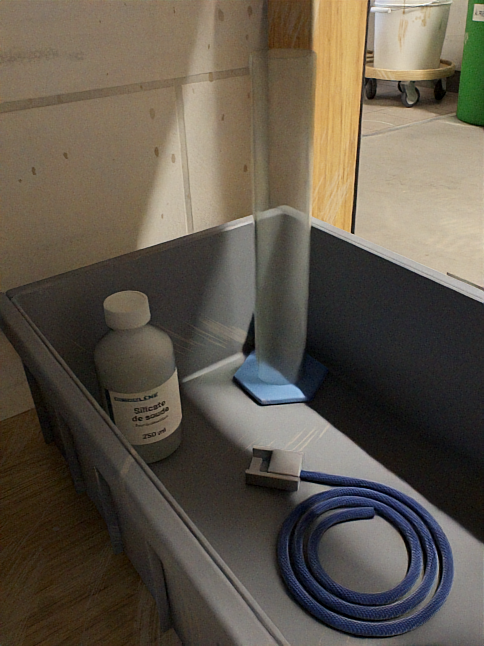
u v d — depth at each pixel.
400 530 0.397
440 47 2.111
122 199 0.581
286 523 0.397
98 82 0.519
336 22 0.538
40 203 0.535
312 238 0.513
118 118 0.544
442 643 0.332
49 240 0.556
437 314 0.424
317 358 0.565
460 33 2.270
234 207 0.667
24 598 0.367
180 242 0.485
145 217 0.605
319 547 0.388
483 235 1.189
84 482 0.425
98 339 0.472
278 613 0.350
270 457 0.452
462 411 0.435
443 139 1.798
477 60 1.837
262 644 0.199
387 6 2.038
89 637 0.345
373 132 1.892
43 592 0.370
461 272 1.056
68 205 0.552
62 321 0.445
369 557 0.380
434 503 0.416
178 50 0.549
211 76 0.580
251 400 0.518
